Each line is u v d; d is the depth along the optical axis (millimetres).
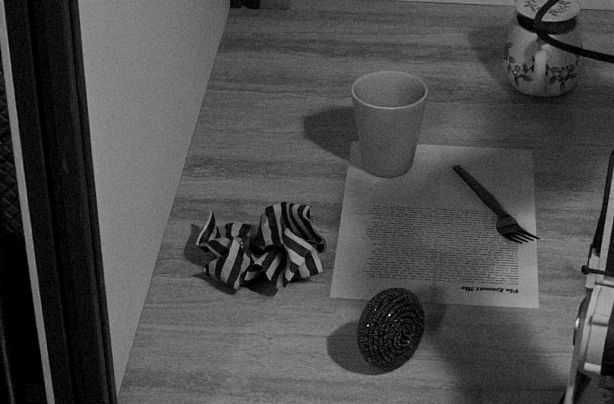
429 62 1971
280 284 1560
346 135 1827
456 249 1637
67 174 1075
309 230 1596
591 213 1690
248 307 1558
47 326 1153
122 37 1393
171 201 1699
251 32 2041
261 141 1817
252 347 1506
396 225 1674
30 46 1022
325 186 1738
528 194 1721
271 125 1846
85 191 1094
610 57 1259
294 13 2085
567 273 1600
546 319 1538
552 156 1786
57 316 1147
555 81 1861
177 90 1705
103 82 1323
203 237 1619
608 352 1238
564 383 1457
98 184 1323
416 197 1718
